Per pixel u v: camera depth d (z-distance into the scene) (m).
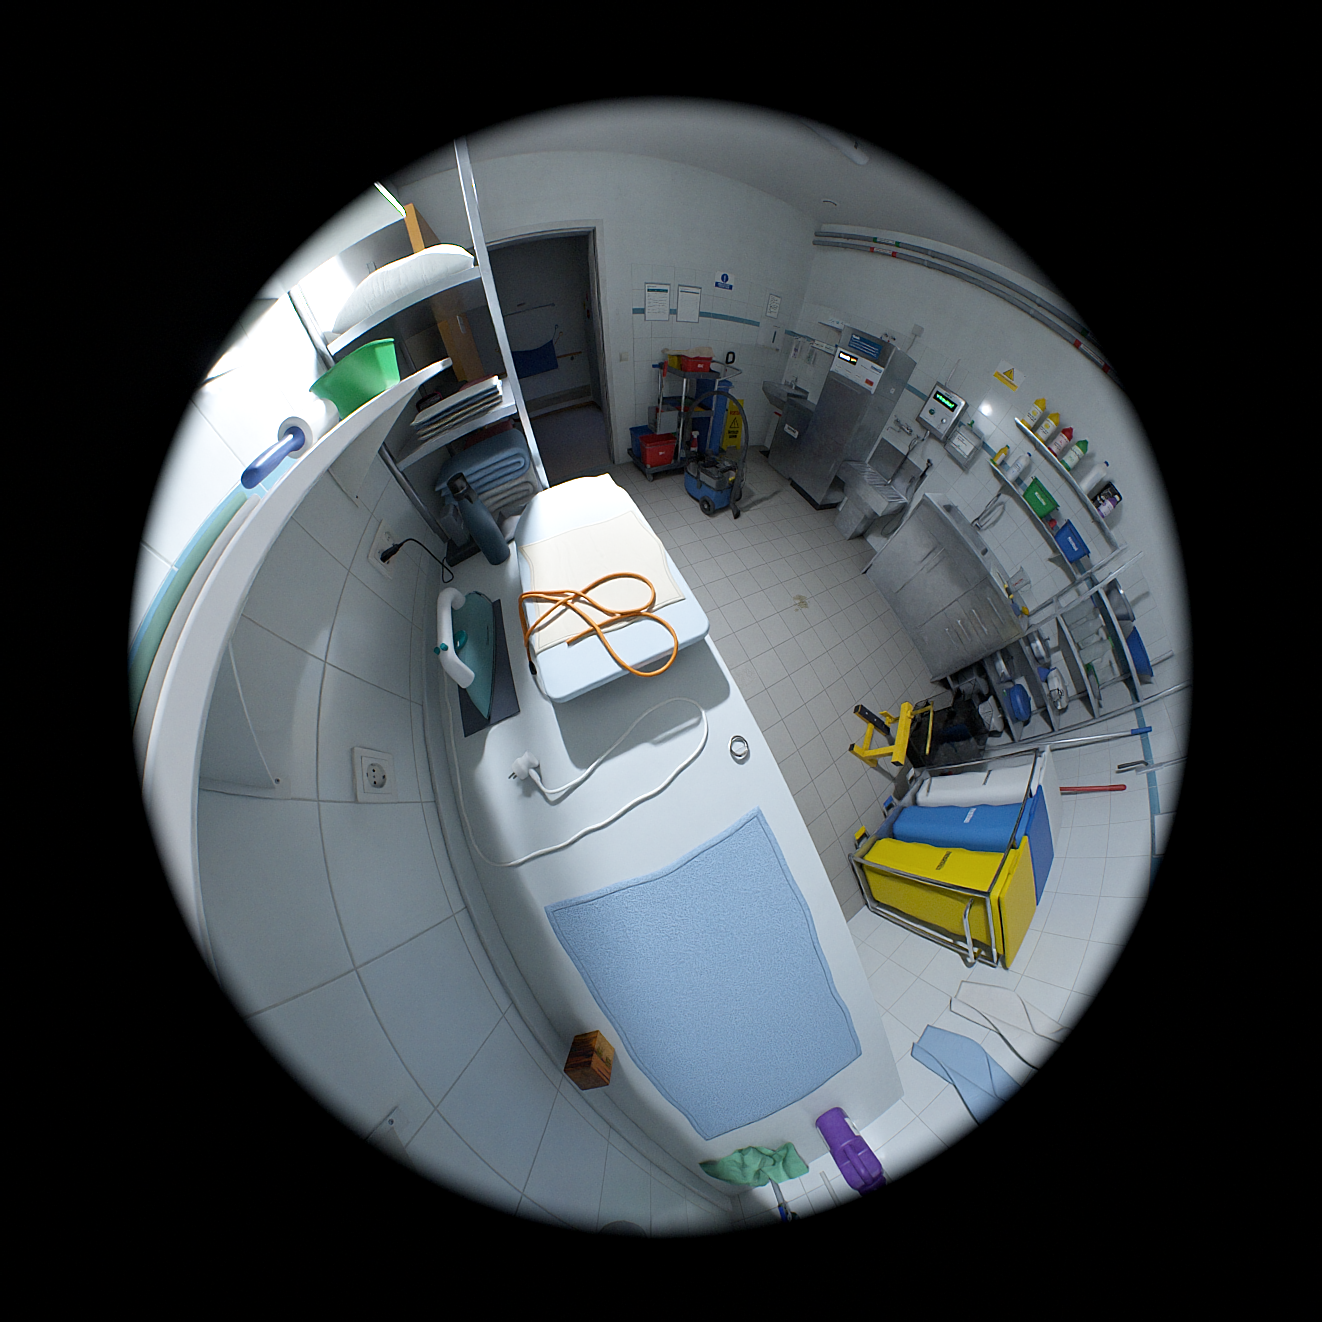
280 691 0.116
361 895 0.132
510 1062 0.122
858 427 1.297
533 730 0.462
